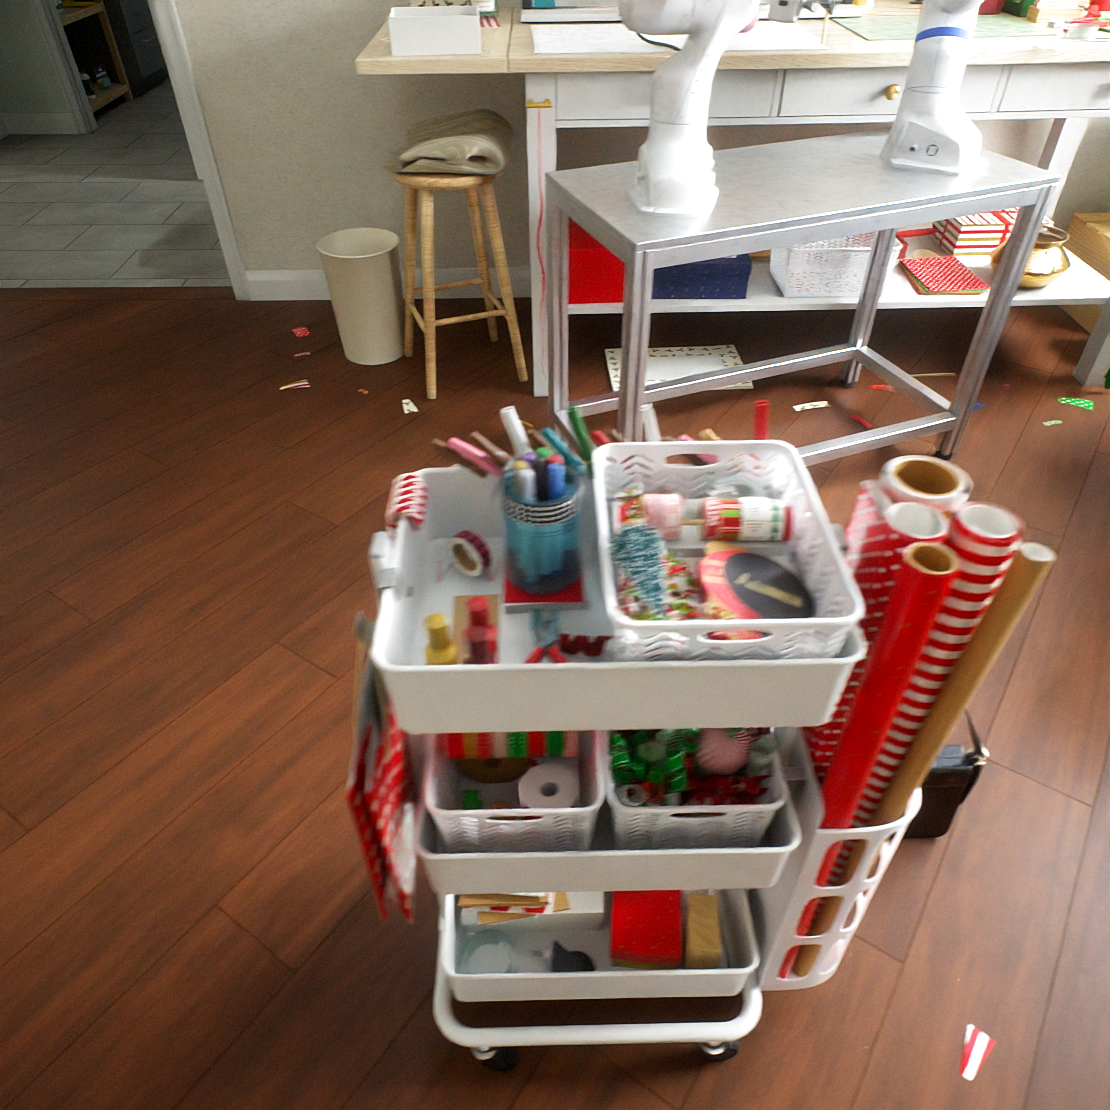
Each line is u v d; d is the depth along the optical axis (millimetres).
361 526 2051
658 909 1141
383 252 2467
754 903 1158
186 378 2625
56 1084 1136
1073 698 1626
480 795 1005
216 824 1429
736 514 763
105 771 1513
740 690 692
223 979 1235
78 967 1252
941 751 1324
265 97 2651
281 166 2785
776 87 1999
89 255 3409
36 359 2725
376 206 2873
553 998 1099
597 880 897
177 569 1933
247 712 1613
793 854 969
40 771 1515
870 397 2508
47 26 4473
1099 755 1526
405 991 1220
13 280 3215
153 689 1659
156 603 1847
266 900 1326
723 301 2445
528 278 3034
